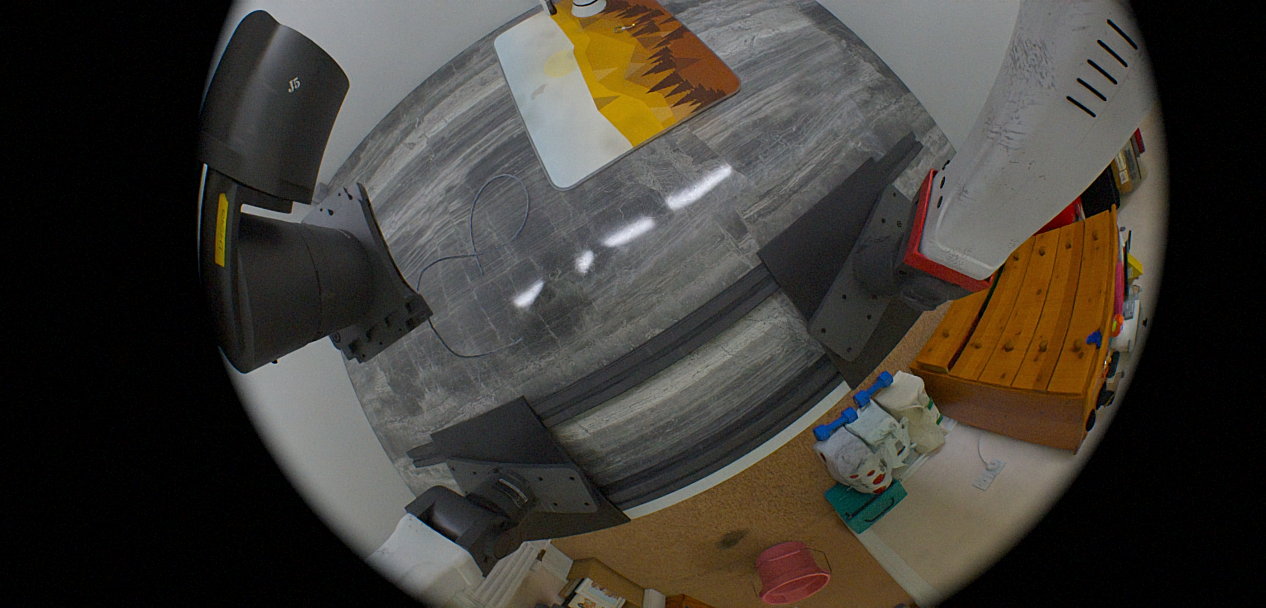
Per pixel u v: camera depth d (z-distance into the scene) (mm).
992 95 68
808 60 393
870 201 287
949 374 661
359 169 330
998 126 63
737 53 392
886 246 216
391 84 332
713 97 361
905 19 316
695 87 366
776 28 413
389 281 101
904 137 333
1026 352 386
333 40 176
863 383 909
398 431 197
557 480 181
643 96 360
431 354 252
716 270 300
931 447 597
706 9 423
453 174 329
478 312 276
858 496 588
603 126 346
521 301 284
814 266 266
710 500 749
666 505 210
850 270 255
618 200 321
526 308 281
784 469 795
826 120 360
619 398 255
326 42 166
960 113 315
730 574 538
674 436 242
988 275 99
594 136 342
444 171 330
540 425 210
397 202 314
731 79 371
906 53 353
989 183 73
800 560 462
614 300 288
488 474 166
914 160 346
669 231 312
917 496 450
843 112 365
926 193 146
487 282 288
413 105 369
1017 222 70
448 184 324
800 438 844
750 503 737
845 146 348
